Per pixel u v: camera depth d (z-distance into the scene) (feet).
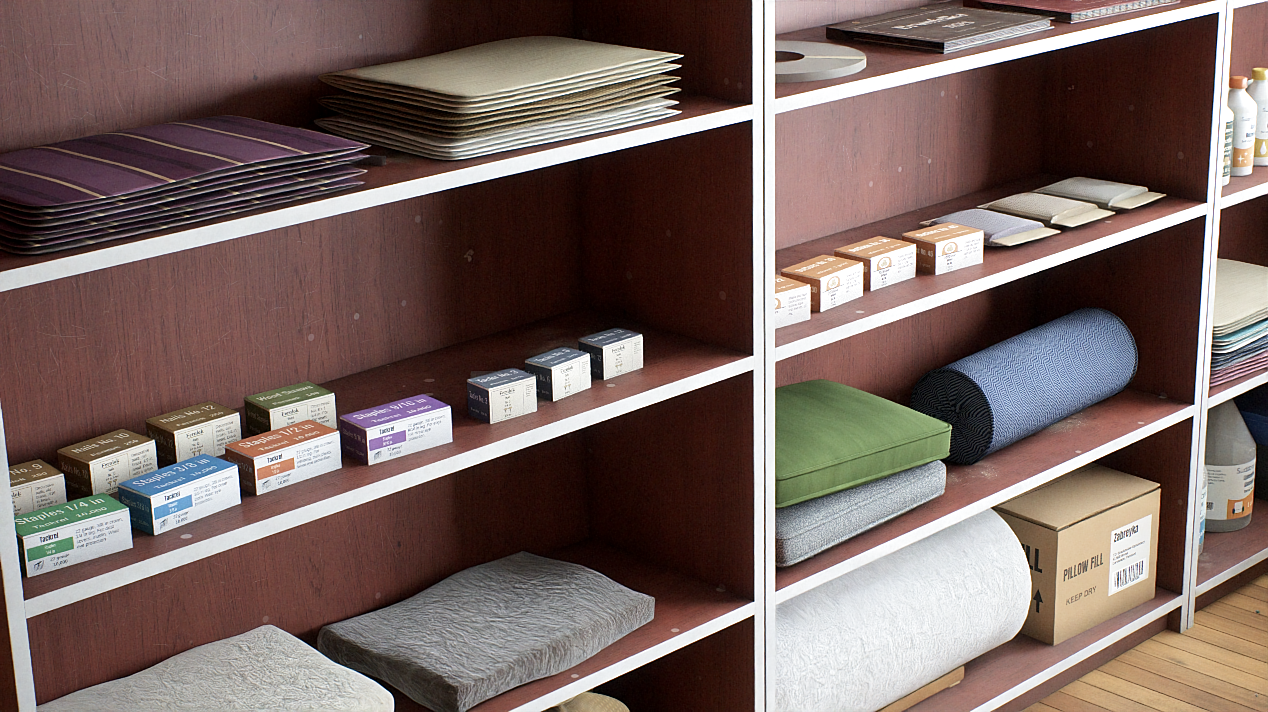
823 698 11.115
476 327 10.319
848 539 11.014
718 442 10.297
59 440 8.833
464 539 10.553
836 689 11.177
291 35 9.222
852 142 12.012
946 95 12.524
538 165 8.789
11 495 8.135
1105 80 12.870
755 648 10.447
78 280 8.741
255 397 9.063
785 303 10.385
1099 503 12.786
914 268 11.180
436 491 10.357
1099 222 12.179
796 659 11.001
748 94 9.631
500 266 10.346
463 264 10.178
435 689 9.298
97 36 8.572
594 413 9.321
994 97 12.857
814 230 11.939
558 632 9.709
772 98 9.707
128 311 8.937
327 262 9.610
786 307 10.396
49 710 8.828
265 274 9.386
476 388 9.190
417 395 9.537
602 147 9.023
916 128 12.391
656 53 9.386
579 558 10.908
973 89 12.695
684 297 10.235
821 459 10.725
